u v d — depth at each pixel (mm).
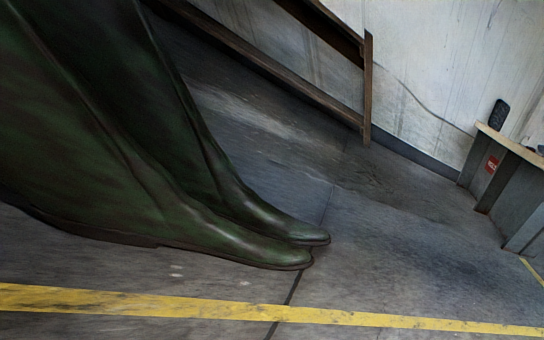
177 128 414
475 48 1567
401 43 1508
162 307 362
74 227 391
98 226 393
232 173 480
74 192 355
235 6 1396
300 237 562
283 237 555
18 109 299
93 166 338
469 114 1771
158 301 366
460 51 1563
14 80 287
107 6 343
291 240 558
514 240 1206
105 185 352
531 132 1932
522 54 1624
